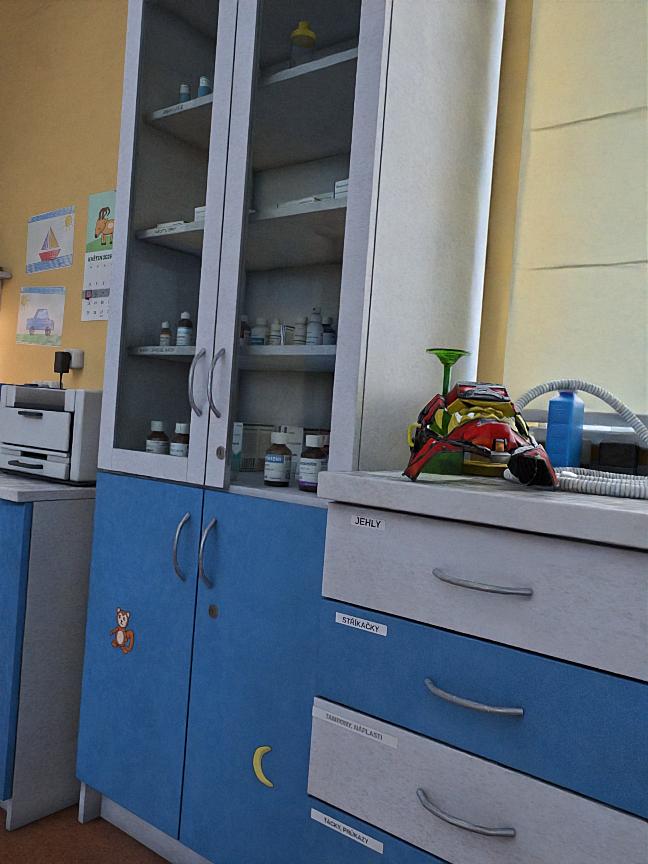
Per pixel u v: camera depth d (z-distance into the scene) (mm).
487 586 873
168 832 1442
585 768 825
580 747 830
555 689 849
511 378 1492
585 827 823
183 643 1436
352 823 1017
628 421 1263
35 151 2685
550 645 855
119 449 1585
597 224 1398
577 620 836
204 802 1383
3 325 2783
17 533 1590
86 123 2490
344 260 1225
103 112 2432
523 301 1482
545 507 841
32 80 2713
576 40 1438
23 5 2770
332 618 1051
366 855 1001
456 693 926
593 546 828
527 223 1484
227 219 1403
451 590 936
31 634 1607
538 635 864
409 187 1278
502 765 892
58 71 2608
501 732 888
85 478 1710
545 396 1446
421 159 1303
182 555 1447
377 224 1210
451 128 1378
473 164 1453
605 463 1297
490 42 1475
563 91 1450
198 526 1422
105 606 1595
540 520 844
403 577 981
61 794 1693
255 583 1324
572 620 840
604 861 810
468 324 1480
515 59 1532
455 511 912
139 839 1592
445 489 922
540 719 859
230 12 1418
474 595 916
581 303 1409
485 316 1552
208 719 1385
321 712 1057
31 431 1797
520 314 1485
